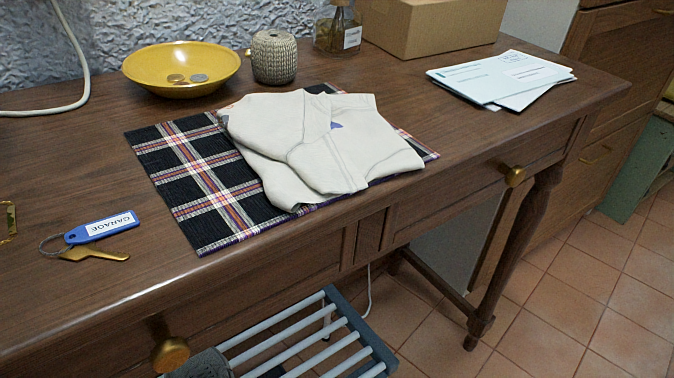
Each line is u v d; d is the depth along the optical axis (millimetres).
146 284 321
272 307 462
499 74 657
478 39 774
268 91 584
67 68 582
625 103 1208
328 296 1061
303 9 752
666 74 1298
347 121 494
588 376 1170
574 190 1366
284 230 377
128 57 563
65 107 504
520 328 1278
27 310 296
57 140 460
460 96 614
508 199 1052
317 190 403
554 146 711
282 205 378
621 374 1180
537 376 1160
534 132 568
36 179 407
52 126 480
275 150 420
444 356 1190
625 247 1587
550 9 822
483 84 623
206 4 648
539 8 839
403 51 693
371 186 434
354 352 1181
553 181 819
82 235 347
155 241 356
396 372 1143
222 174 427
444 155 489
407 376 1137
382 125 508
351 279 1364
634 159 1573
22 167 420
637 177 1585
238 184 416
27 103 516
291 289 465
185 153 451
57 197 389
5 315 292
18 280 315
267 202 399
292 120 478
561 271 1471
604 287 1427
